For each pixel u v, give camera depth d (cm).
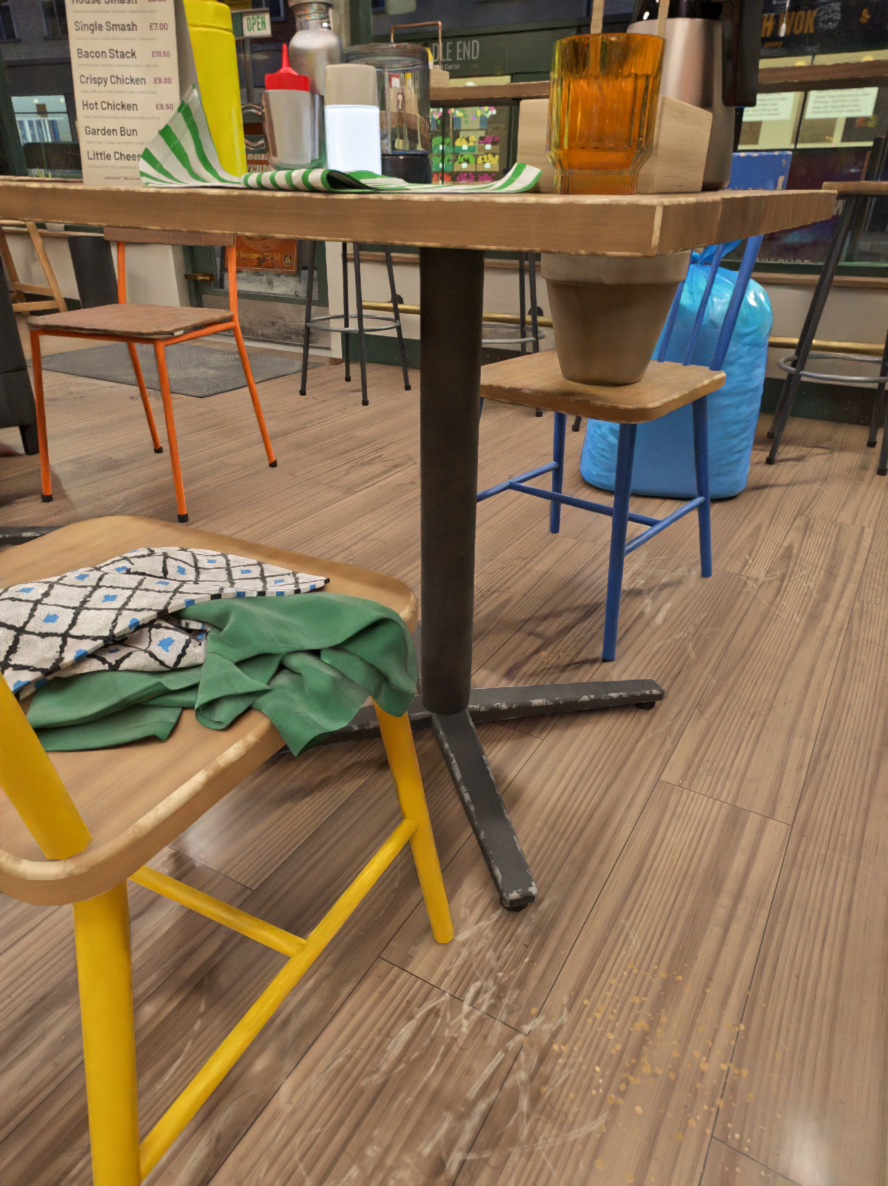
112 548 75.7
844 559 184.5
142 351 396.0
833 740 124.2
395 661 60.2
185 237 211.4
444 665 114.9
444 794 112.1
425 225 56.1
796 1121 74.1
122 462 242.7
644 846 103.8
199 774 47.1
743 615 160.0
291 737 51.1
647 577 175.1
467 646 115.2
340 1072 77.4
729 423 207.2
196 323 196.9
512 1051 79.3
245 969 87.2
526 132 70.3
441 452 100.4
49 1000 84.0
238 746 49.6
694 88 87.1
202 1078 56.8
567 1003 84.0
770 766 118.4
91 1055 47.7
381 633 59.6
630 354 135.8
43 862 40.9
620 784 114.4
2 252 463.9
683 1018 82.7
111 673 53.8
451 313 92.7
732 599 166.2
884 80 234.3
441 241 55.9
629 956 89.1
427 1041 80.1
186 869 99.6
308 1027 81.3
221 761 48.4
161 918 93.1
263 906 94.6
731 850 103.4
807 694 135.3
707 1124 73.7
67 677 54.2
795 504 216.2
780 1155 71.6
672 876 99.4
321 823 106.8
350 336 382.2
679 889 97.6
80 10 75.4
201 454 250.9
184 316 204.3
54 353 390.2
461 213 54.4
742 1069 78.1
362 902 95.2
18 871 41.0
